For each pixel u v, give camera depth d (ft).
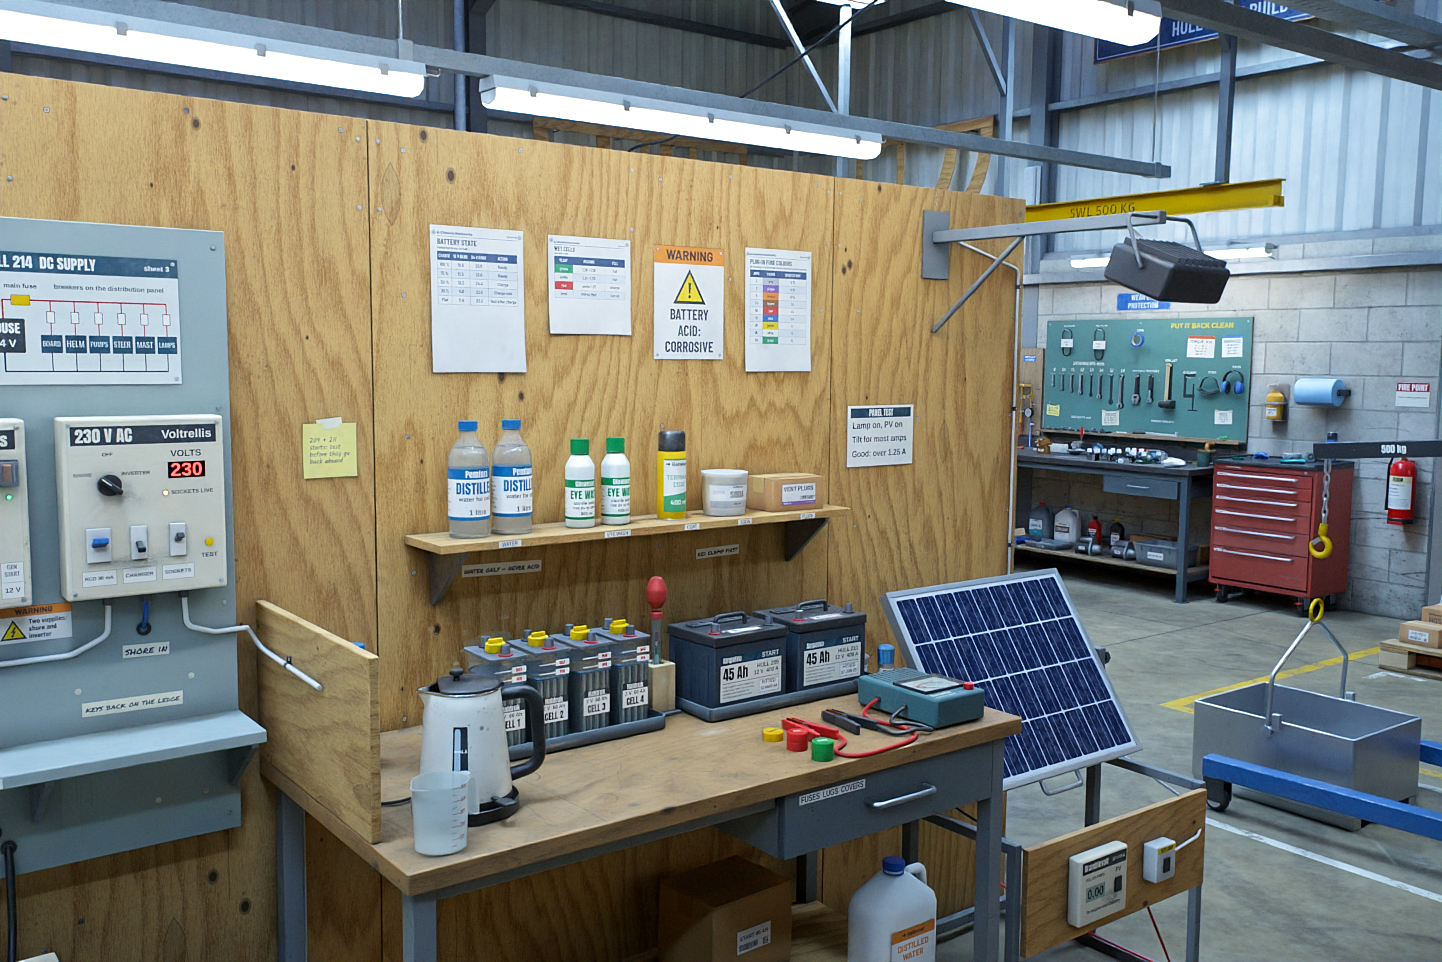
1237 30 9.907
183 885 7.835
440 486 8.629
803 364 10.479
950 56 36.300
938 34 36.707
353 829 6.782
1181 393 30.229
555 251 9.000
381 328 8.284
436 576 8.553
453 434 8.654
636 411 9.539
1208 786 15.302
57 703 7.051
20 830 6.999
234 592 7.572
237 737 7.136
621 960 9.713
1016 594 11.331
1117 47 31.277
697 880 9.598
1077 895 9.604
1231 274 29.001
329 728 6.993
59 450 6.818
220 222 7.629
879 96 38.720
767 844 7.926
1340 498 26.818
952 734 8.573
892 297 11.049
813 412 10.611
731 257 9.954
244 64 10.337
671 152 38.045
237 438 7.793
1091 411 32.277
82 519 6.863
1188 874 10.680
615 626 8.592
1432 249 25.705
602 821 6.933
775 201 10.173
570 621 9.346
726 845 10.439
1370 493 26.924
